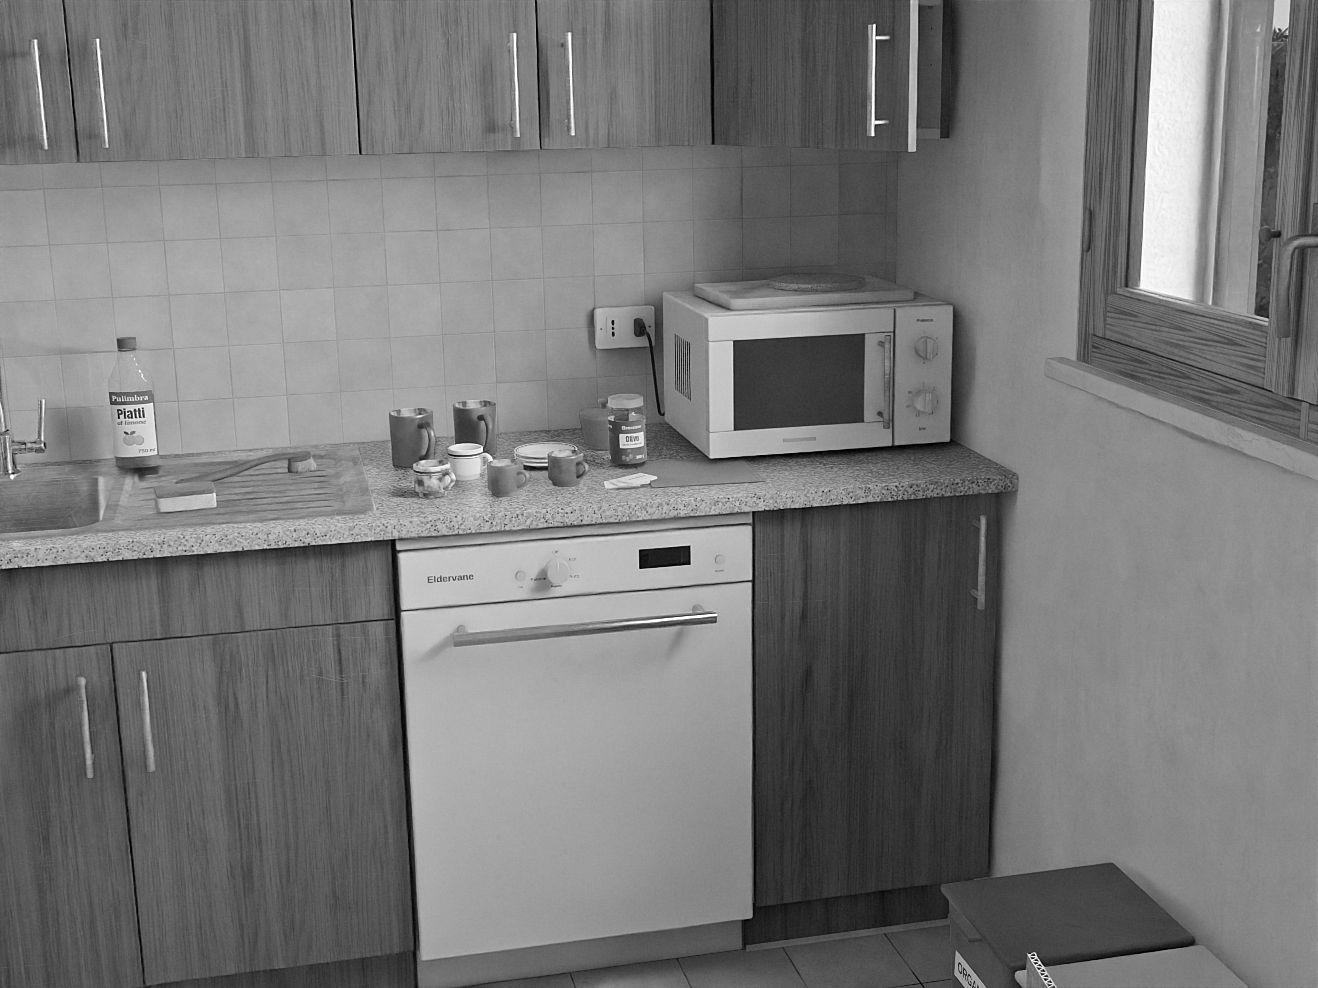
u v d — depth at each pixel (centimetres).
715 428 307.1
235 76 281.4
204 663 277.7
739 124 296.5
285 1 280.5
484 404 322.4
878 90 271.9
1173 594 250.5
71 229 312.3
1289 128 213.2
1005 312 300.3
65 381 318.2
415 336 331.0
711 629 295.2
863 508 297.8
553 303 335.7
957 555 304.0
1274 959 231.1
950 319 312.5
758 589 296.8
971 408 318.0
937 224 327.6
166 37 277.6
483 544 283.7
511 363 336.5
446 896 295.4
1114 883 259.0
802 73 283.5
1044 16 277.6
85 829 279.5
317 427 330.8
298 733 284.0
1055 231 279.3
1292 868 225.3
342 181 321.3
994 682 316.6
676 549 289.9
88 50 275.4
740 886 308.0
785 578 297.5
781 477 299.6
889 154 344.3
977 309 312.1
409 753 288.2
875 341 310.2
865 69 273.2
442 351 332.9
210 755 281.4
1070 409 278.6
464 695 287.8
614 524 287.1
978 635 308.7
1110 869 263.5
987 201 304.4
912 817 314.2
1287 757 224.6
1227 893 241.7
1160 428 250.7
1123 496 263.2
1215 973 233.2
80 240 313.1
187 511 285.2
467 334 333.2
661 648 293.9
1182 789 252.0
